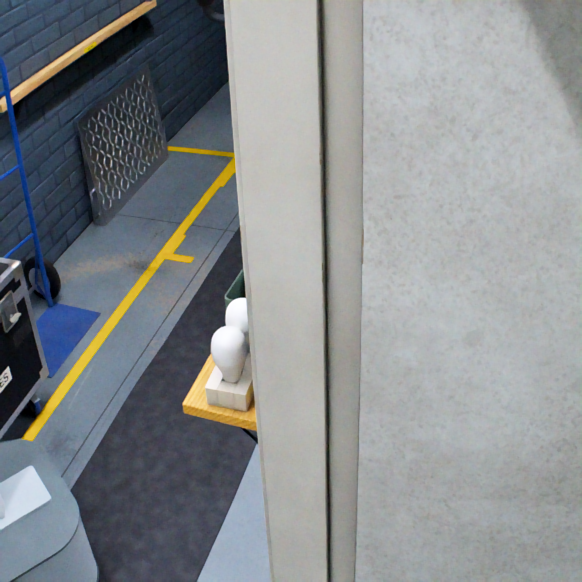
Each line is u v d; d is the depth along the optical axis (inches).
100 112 141.96
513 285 30.96
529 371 32.85
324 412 40.57
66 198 137.44
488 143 28.20
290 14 29.84
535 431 34.44
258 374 40.75
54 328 119.92
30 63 119.76
